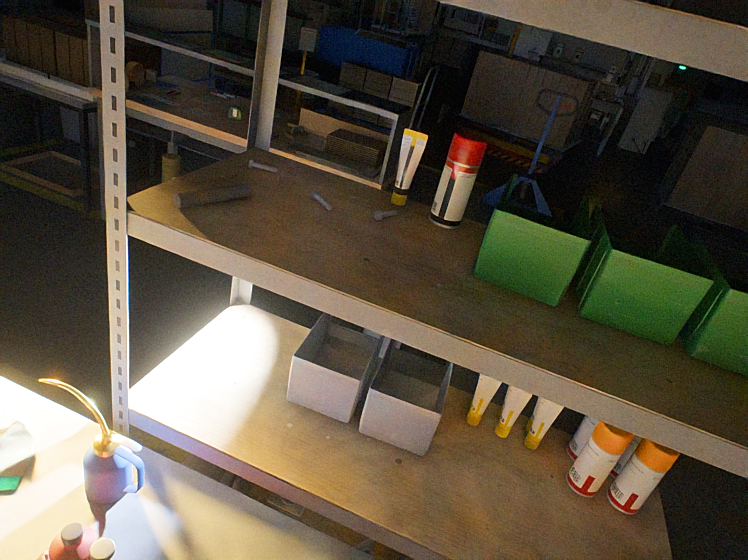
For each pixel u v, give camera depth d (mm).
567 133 6596
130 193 3428
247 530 905
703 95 22646
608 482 1124
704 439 651
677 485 2514
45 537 823
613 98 8373
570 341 763
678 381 734
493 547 928
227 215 866
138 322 2665
